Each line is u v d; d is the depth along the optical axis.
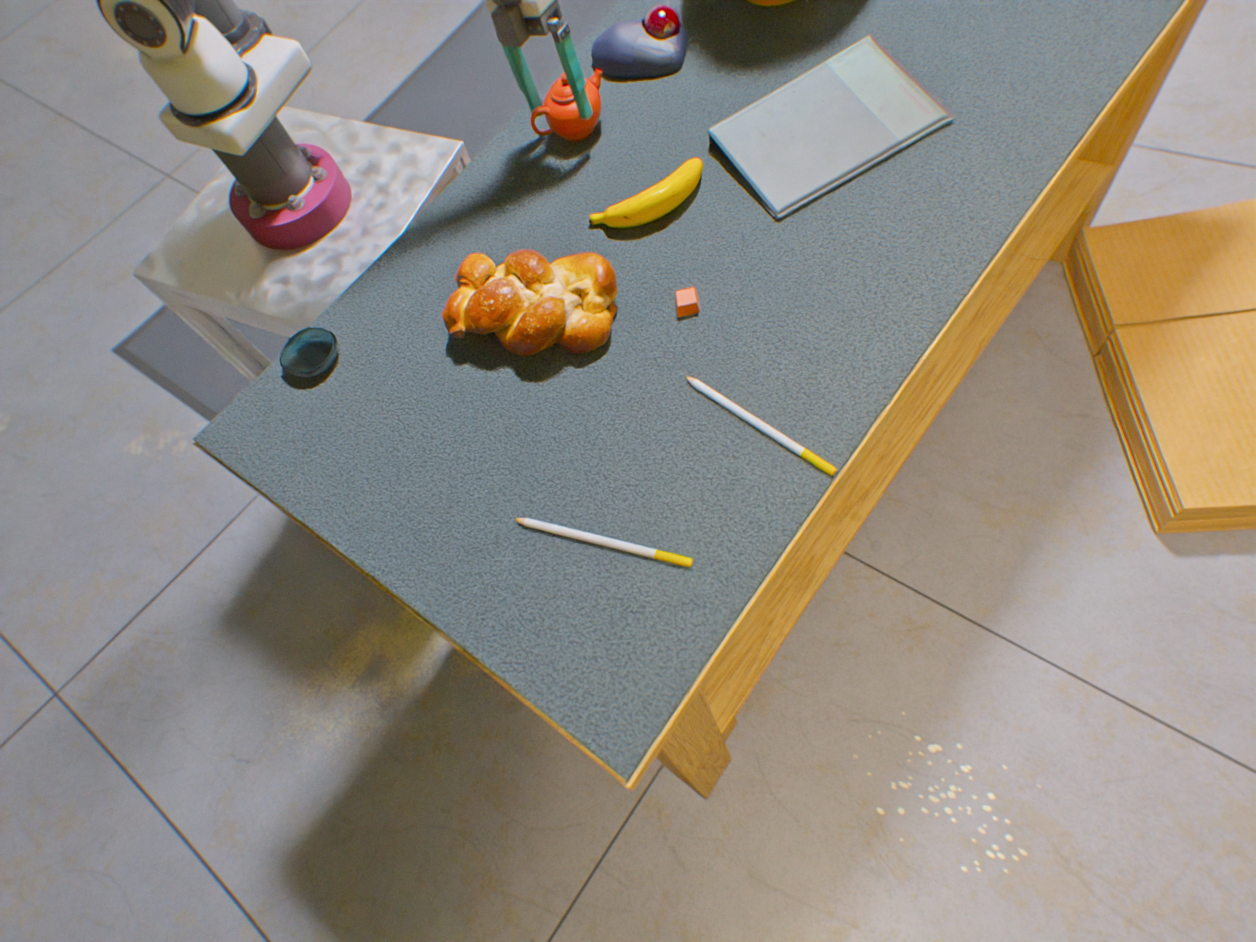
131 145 2.719
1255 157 1.778
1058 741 1.331
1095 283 1.607
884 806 1.334
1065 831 1.274
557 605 0.759
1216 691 1.325
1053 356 1.658
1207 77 1.904
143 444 2.084
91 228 2.552
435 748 1.540
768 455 0.788
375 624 1.696
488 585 0.785
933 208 0.889
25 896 1.583
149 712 1.711
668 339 0.884
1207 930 1.195
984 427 1.615
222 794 1.591
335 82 2.670
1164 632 1.377
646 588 0.748
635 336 0.896
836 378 0.813
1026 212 0.864
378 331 0.985
